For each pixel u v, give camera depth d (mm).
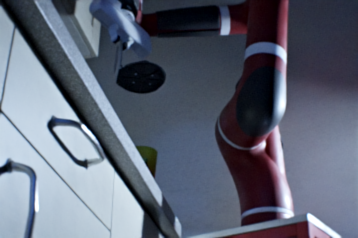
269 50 1532
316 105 2079
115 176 1278
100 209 1161
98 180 1164
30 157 864
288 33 2234
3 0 813
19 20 853
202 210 1988
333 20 2222
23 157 840
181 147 2107
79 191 1054
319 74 2131
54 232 927
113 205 1247
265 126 1495
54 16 885
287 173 1988
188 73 2238
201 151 2085
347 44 2164
